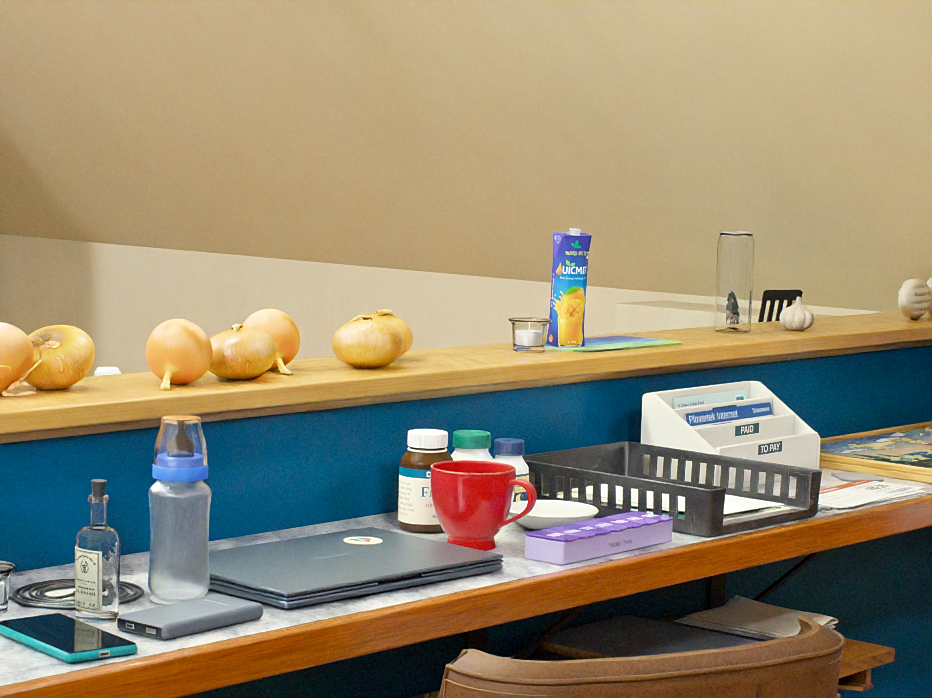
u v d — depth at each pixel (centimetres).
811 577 349.4
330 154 463.1
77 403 231.9
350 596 222.1
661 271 437.7
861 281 404.8
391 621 217.5
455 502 247.6
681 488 264.0
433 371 272.8
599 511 273.1
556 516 260.0
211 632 206.2
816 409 346.1
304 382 257.0
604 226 433.2
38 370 240.5
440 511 249.5
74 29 470.6
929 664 380.7
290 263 518.7
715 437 301.5
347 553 236.5
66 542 236.0
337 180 471.8
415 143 441.3
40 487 232.8
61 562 235.8
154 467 217.5
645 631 297.8
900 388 365.0
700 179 401.4
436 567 230.8
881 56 345.1
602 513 272.8
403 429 274.5
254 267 527.3
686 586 323.7
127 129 500.5
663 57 373.9
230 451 252.8
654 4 362.2
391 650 276.5
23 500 231.2
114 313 564.4
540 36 386.6
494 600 229.2
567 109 402.8
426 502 259.1
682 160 398.9
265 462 257.2
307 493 262.8
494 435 287.8
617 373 304.7
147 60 466.6
